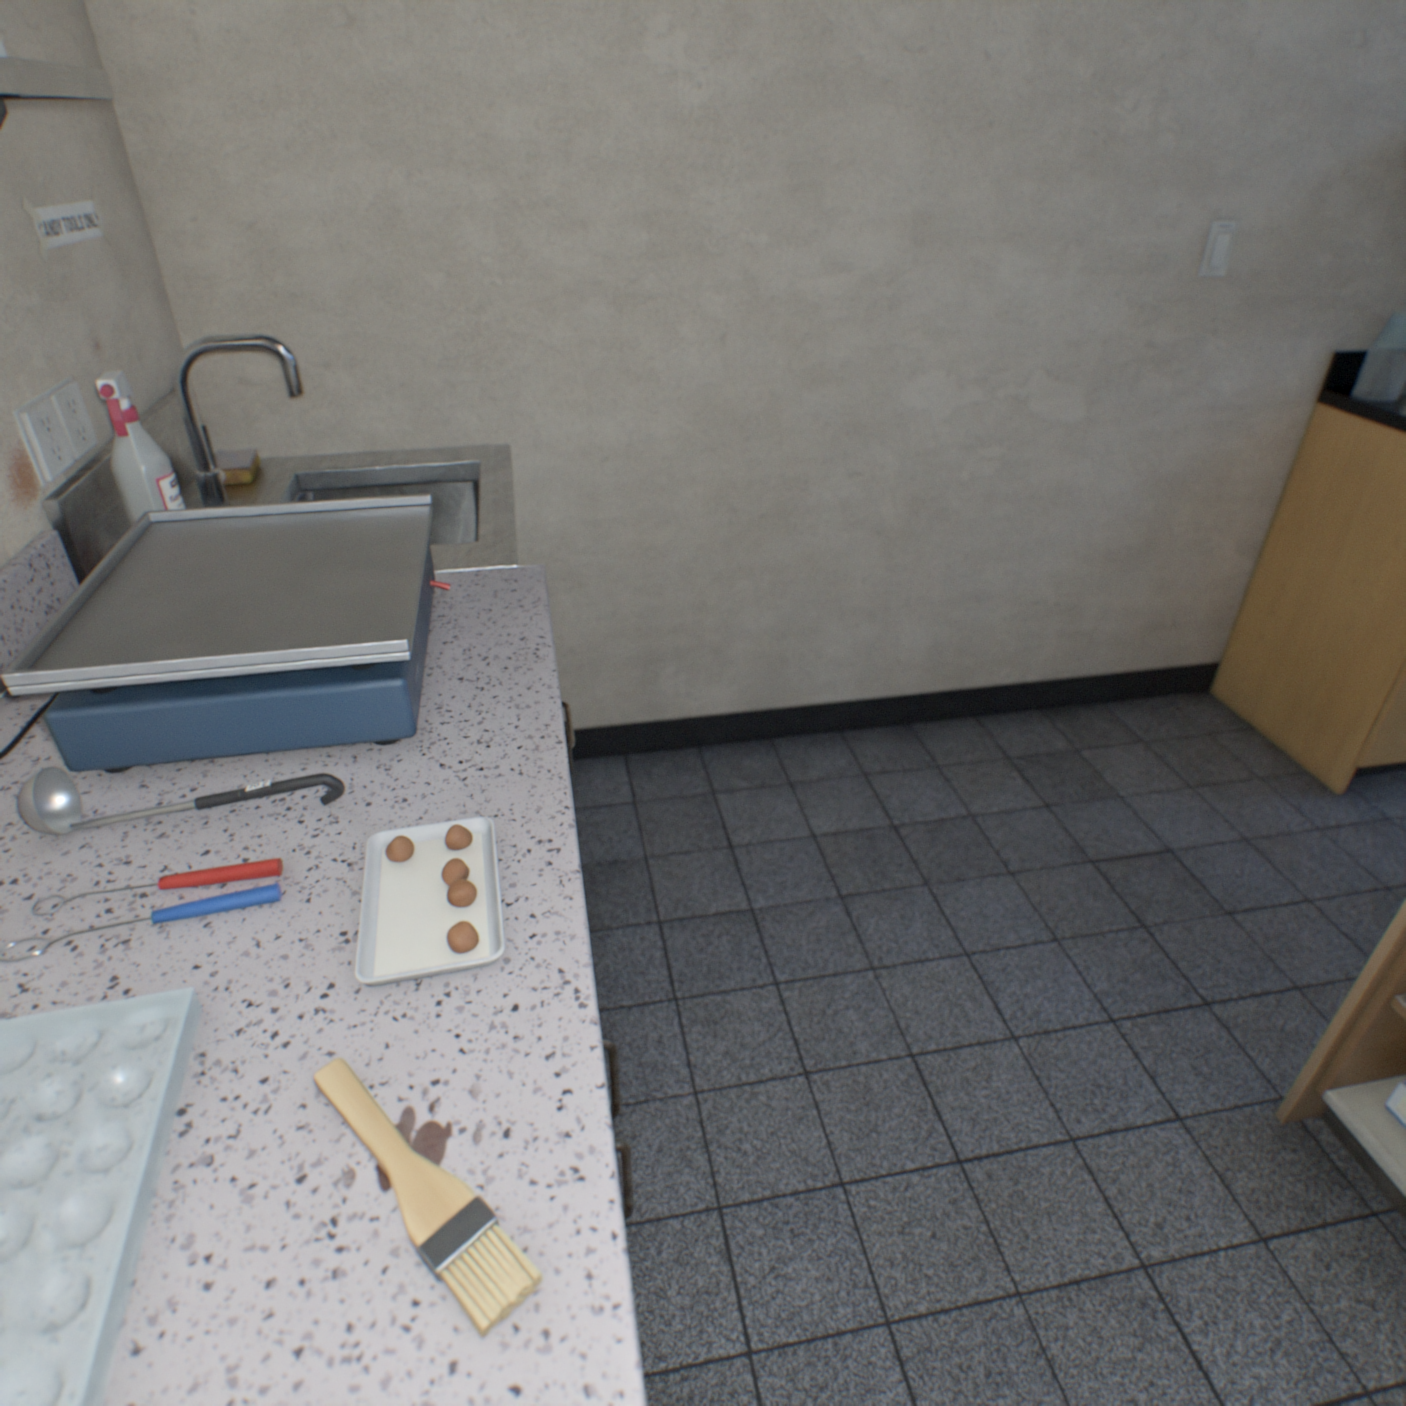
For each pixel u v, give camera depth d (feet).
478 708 3.233
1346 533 7.203
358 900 2.438
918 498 7.188
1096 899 6.514
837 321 6.327
